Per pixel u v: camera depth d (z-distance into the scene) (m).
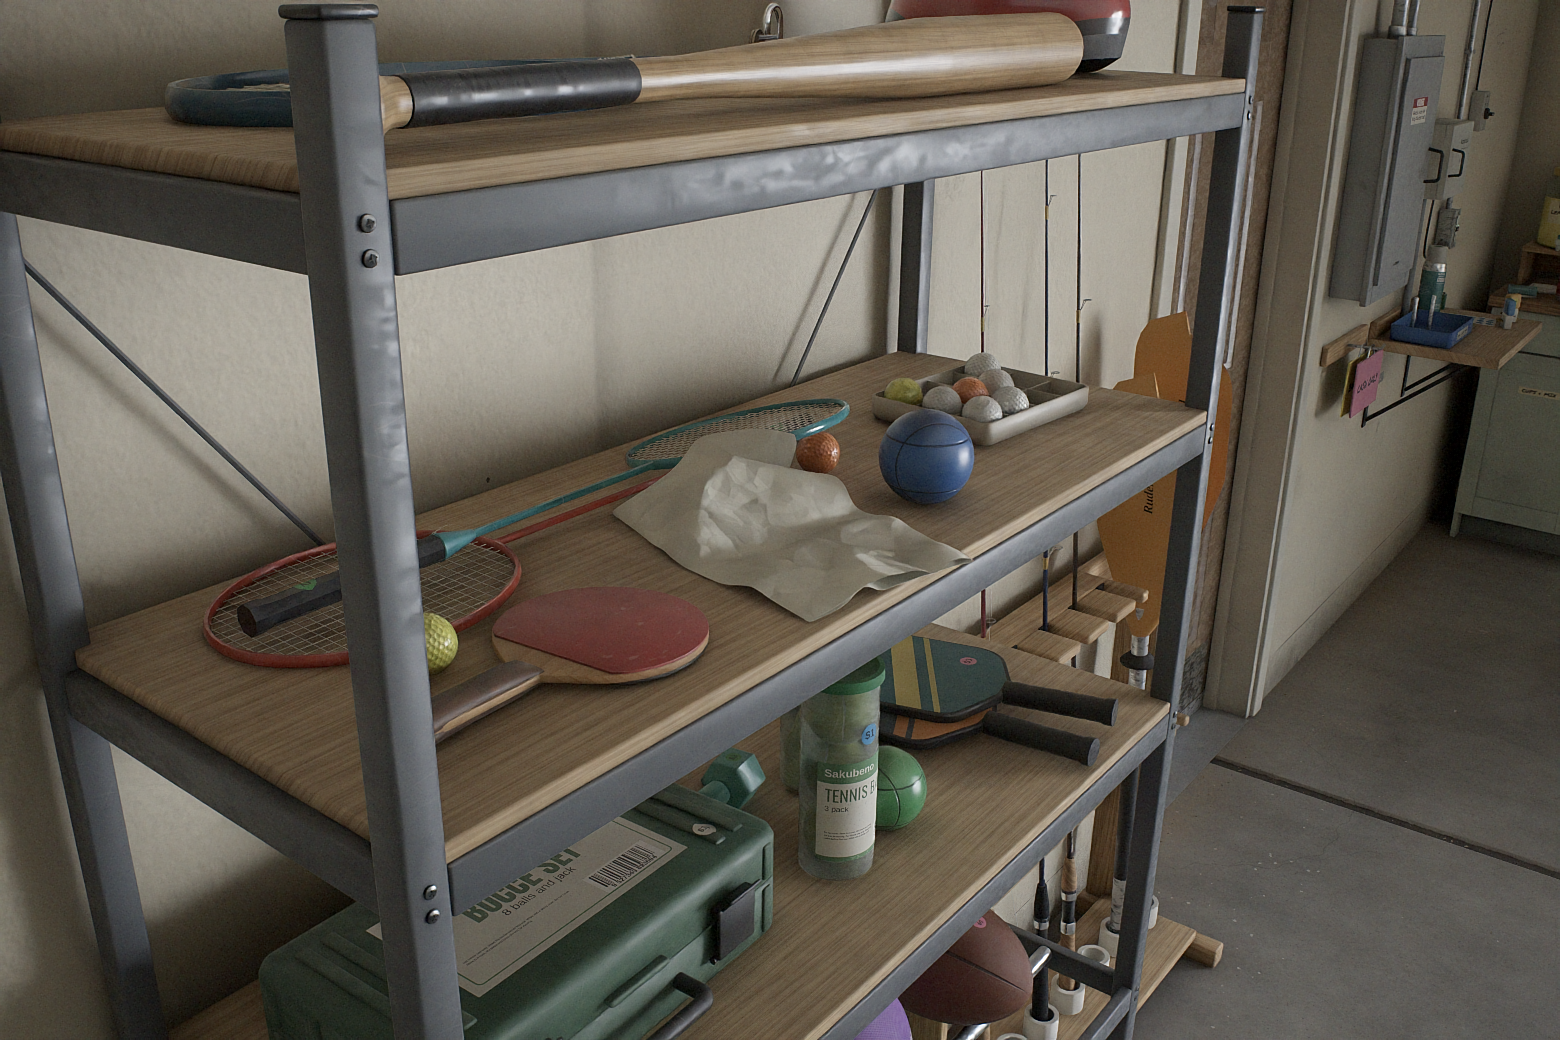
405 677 0.705
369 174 0.619
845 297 1.713
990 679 1.673
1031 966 1.889
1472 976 2.642
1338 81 3.034
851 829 1.322
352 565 0.681
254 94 0.799
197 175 0.701
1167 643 1.670
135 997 1.069
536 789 0.810
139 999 1.073
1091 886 2.816
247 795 0.832
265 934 1.222
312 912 1.260
